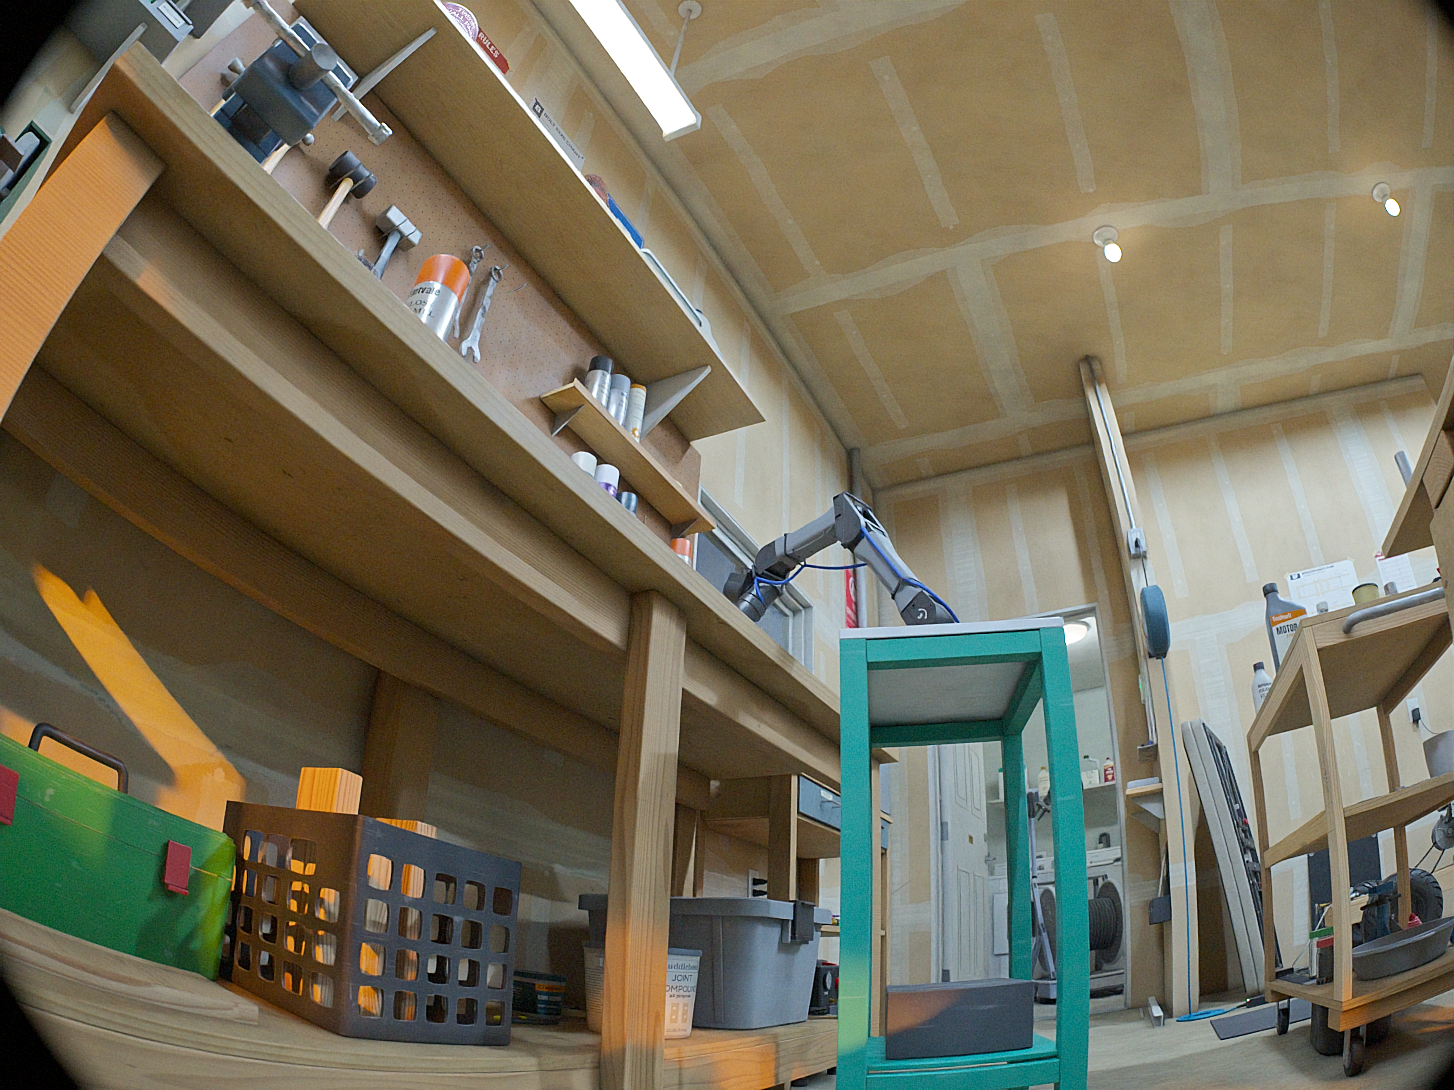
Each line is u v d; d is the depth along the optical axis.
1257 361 3.530
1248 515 3.622
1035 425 4.160
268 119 0.512
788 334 3.665
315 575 1.080
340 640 1.108
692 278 2.955
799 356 3.793
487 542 0.864
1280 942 2.600
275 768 1.058
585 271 2.013
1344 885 0.900
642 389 2.228
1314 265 2.897
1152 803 2.726
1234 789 2.836
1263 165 2.498
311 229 0.581
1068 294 3.318
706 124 2.673
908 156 2.763
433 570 1.085
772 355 3.613
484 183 1.740
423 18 1.309
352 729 1.230
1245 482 3.705
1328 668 1.322
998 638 1.081
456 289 0.877
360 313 0.647
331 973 0.610
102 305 0.589
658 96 1.828
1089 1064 1.612
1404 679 1.392
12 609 0.668
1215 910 2.842
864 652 1.101
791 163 2.826
